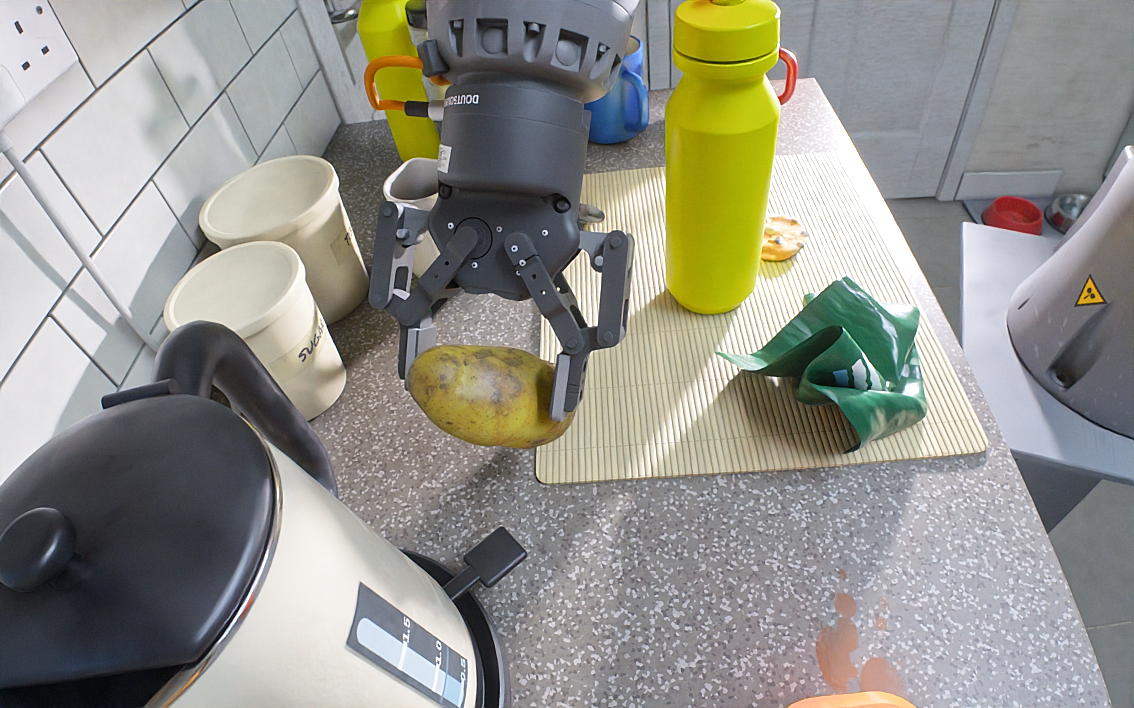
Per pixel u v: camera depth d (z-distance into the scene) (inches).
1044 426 20.81
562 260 12.52
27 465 7.74
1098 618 44.05
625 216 23.75
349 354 20.77
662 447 16.92
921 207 77.90
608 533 15.60
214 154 21.33
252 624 6.68
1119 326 18.96
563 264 12.63
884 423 15.19
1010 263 26.11
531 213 12.40
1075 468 19.81
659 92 30.13
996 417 21.30
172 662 6.00
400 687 9.45
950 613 13.33
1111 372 19.57
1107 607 44.44
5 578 5.68
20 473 7.65
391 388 19.57
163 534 6.70
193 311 16.14
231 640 6.41
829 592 14.02
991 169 74.90
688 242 17.72
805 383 14.40
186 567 6.47
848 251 21.12
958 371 17.53
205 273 17.19
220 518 6.86
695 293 19.01
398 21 22.50
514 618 14.49
